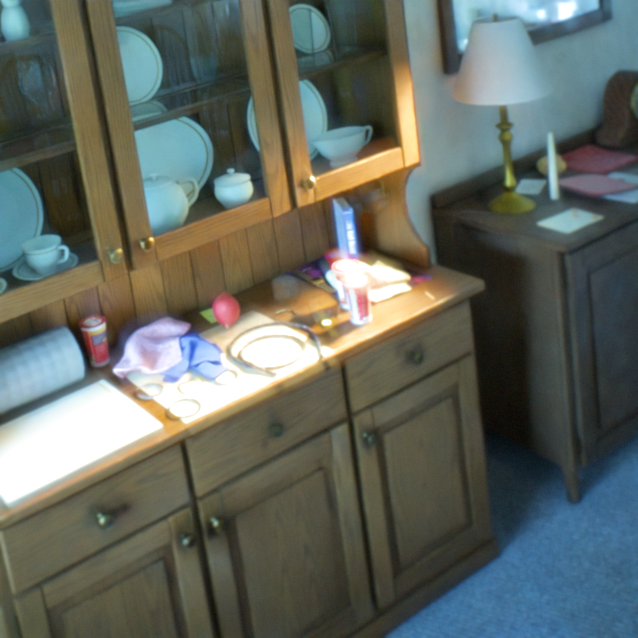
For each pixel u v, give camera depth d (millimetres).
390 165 2346
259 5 2093
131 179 1972
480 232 2751
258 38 2100
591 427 2651
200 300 2473
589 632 2279
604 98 3190
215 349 2203
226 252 2500
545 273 2575
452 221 2804
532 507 2737
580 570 2474
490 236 2720
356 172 2291
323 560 2218
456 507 2441
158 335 2298
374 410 2250
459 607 2421
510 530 2661
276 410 2094
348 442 2216
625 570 2448
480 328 2849
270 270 2582
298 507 2161
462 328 2379
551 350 2625
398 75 2328
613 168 2958
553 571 2486
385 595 2335
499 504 2773
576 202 2749
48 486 1807
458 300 2316
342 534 2248
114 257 1936
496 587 2466
